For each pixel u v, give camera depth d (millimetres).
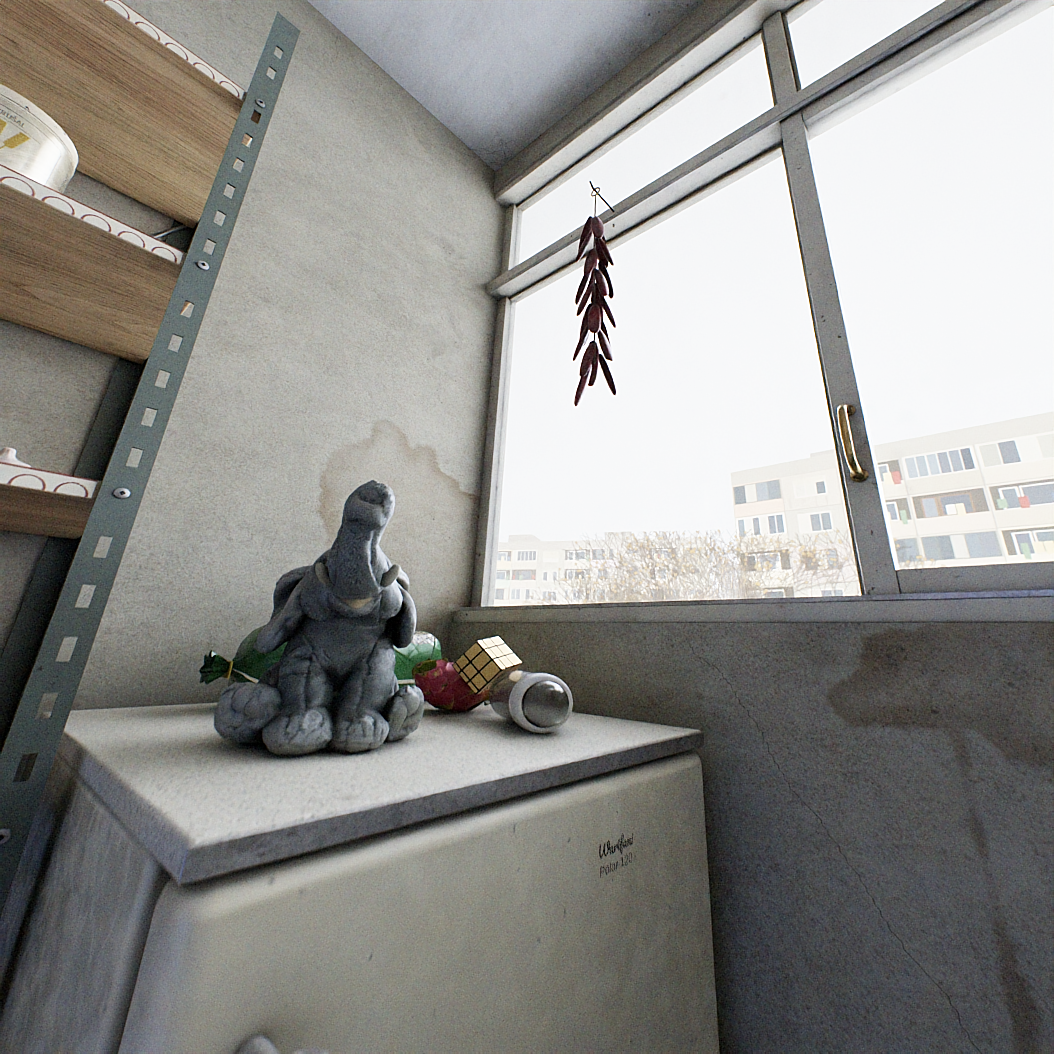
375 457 1046
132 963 264
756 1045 555
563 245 1240
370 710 469
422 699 510
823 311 766
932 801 520
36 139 560
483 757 442
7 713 598
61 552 662
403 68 1298
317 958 272
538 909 385
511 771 400
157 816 282
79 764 420
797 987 546
